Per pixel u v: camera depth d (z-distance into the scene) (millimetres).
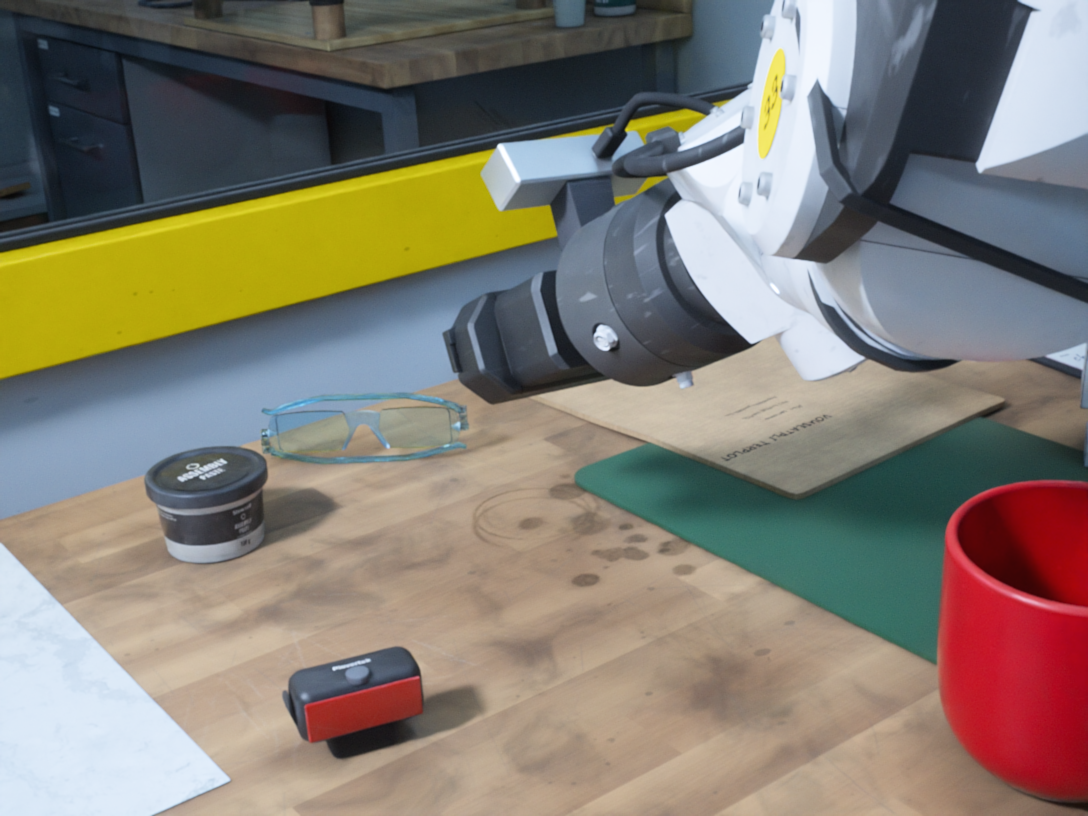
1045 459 946
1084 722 589
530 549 876
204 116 3383
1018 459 948
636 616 798
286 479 986
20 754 706
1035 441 972
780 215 370
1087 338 395
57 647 797
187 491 864
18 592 857
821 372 641
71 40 3324
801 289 474
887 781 654
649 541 877
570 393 1092
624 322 689
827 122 344
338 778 677
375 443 1035
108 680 763
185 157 3382
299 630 803
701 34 2560
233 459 903
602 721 708
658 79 2589
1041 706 592
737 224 556
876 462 951
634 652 764
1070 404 1035
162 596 846
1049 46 304
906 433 985
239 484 865
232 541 878
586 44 2437
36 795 675
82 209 3638
